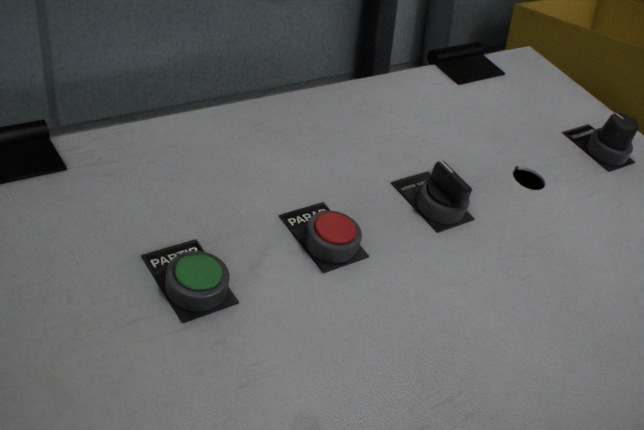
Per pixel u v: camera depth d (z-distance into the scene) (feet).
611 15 2.919
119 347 1.085
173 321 1.138
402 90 1.751
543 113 1.816
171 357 1.092
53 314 1.100
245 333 1.152
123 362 1.068
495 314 1.297
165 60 2.192
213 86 2.329
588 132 1.791
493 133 1.704
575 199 1.591
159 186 1.342
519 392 1.186
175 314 1.148
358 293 1.262
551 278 1.395
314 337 1.175
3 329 1.064
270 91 2.466
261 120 1.548
